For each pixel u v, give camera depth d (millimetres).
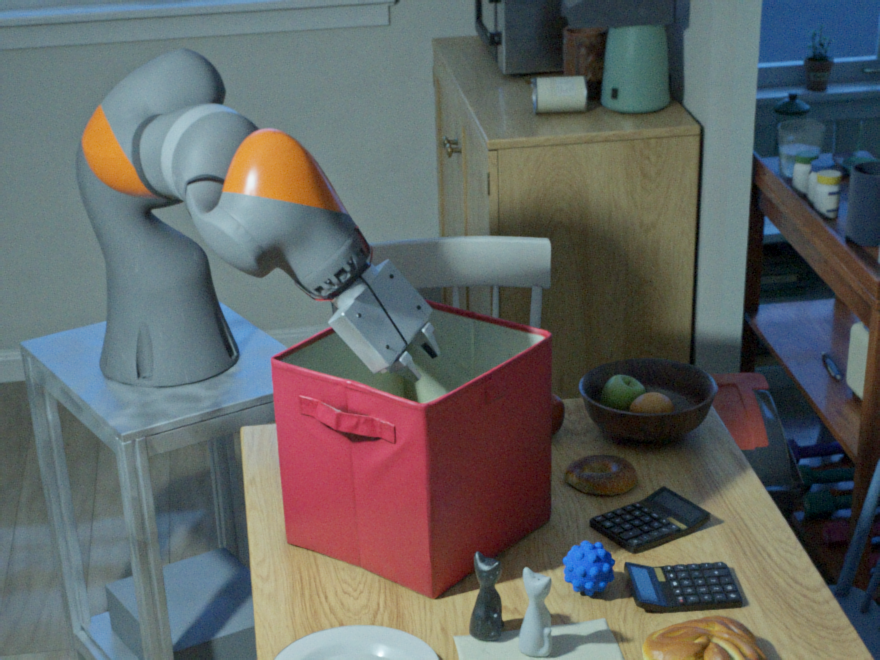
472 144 3835
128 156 2314
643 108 3709
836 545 3597
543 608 2130
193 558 3392
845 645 2146
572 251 3748
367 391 2182
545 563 2345
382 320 2164
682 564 2305
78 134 4479
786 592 2259
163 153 2250
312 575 2338
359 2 4358
